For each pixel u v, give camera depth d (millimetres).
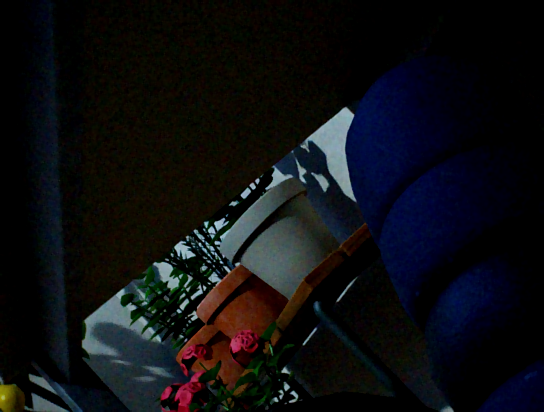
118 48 536
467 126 77
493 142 77
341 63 941
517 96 84
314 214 1316
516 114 79
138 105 624
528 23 901
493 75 83
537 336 66
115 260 870
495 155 75
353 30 881
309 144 1358
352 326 1643
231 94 754
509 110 79
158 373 2650
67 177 483
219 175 918
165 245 969
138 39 546
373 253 1194
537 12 884
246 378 1133
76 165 480
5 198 575
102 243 799
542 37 899
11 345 824
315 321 1582
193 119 731
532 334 67
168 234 944
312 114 1015
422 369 1546
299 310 1194
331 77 954
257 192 1321
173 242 984
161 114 670
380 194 80
